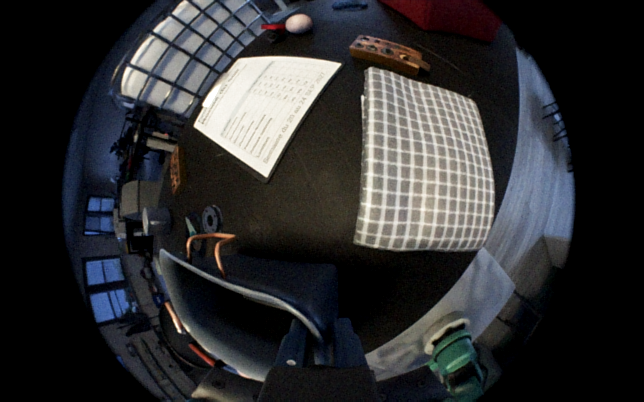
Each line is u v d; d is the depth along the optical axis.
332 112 0.215
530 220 0.423
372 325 0.184
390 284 0.183
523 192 0.481
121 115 1.554
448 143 0.112
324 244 0.211
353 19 0.208
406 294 0.175
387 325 0.177
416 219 0.121
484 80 0.123
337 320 0.088
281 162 0.234
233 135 0.263
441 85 0.162
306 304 0.083
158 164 1.917
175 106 0.649
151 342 0.902
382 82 0.123
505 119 0.115
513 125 0.106
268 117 0.241
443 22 0.105
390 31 0.183
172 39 0.286
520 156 0.484
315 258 0.214
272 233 0.234
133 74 0.215
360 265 0.196
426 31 0.155
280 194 0.232
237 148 0.257
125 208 0.781
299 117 0.225
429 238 0.115
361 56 0.196
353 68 0.207
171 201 0.346
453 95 0.110
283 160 0.233
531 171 0.420
